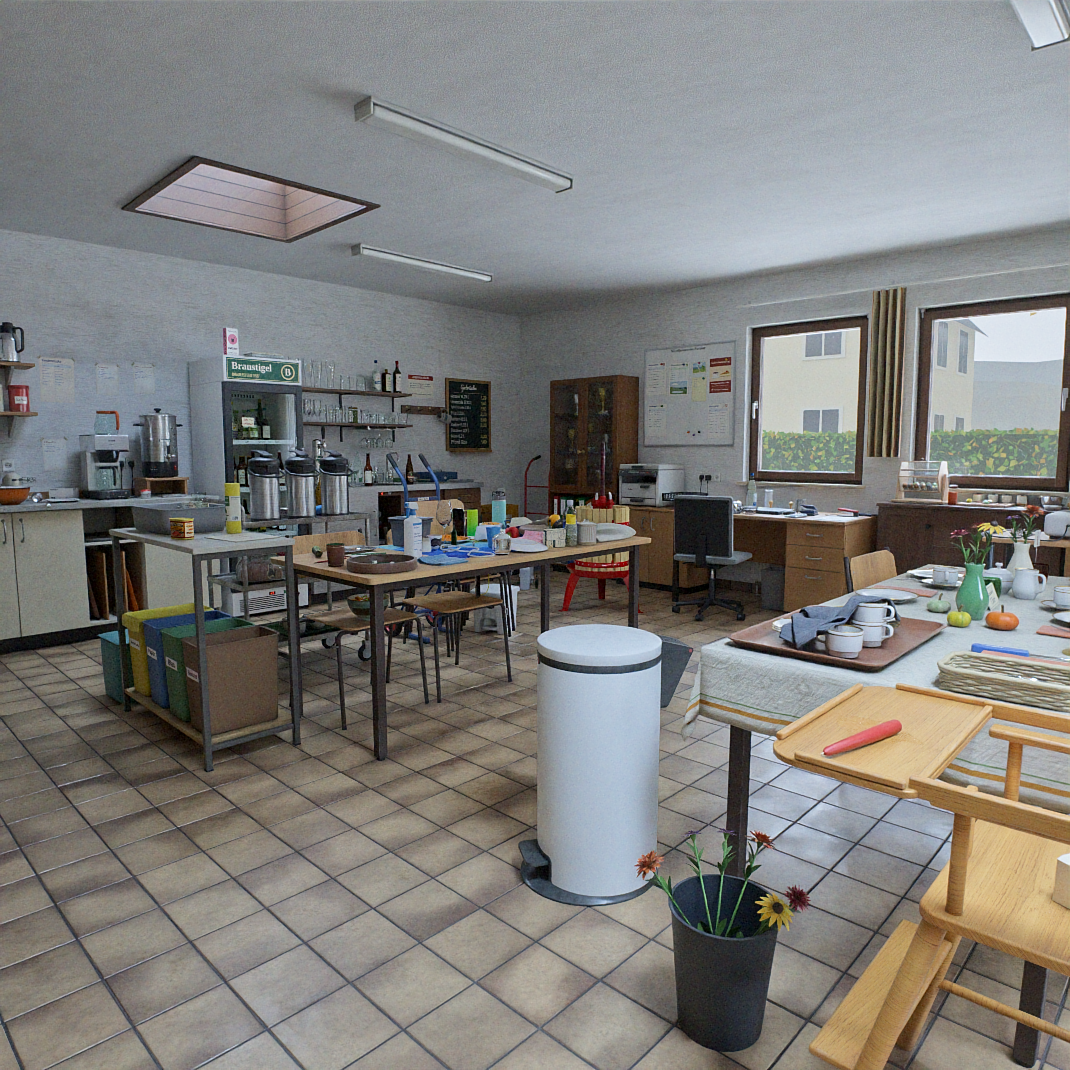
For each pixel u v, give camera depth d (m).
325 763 2.897
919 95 2.930
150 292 5.335
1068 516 2.911
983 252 4.968
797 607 5.282
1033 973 1.386
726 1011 1.455
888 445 5.452
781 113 3.125
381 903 1.988
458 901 1.998
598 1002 1.620
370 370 6.740
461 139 3.326
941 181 3.883
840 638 1.653
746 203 4.301
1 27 2.398
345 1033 1.525
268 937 1.836
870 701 1.322
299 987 1.660
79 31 2.446
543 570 4.508
